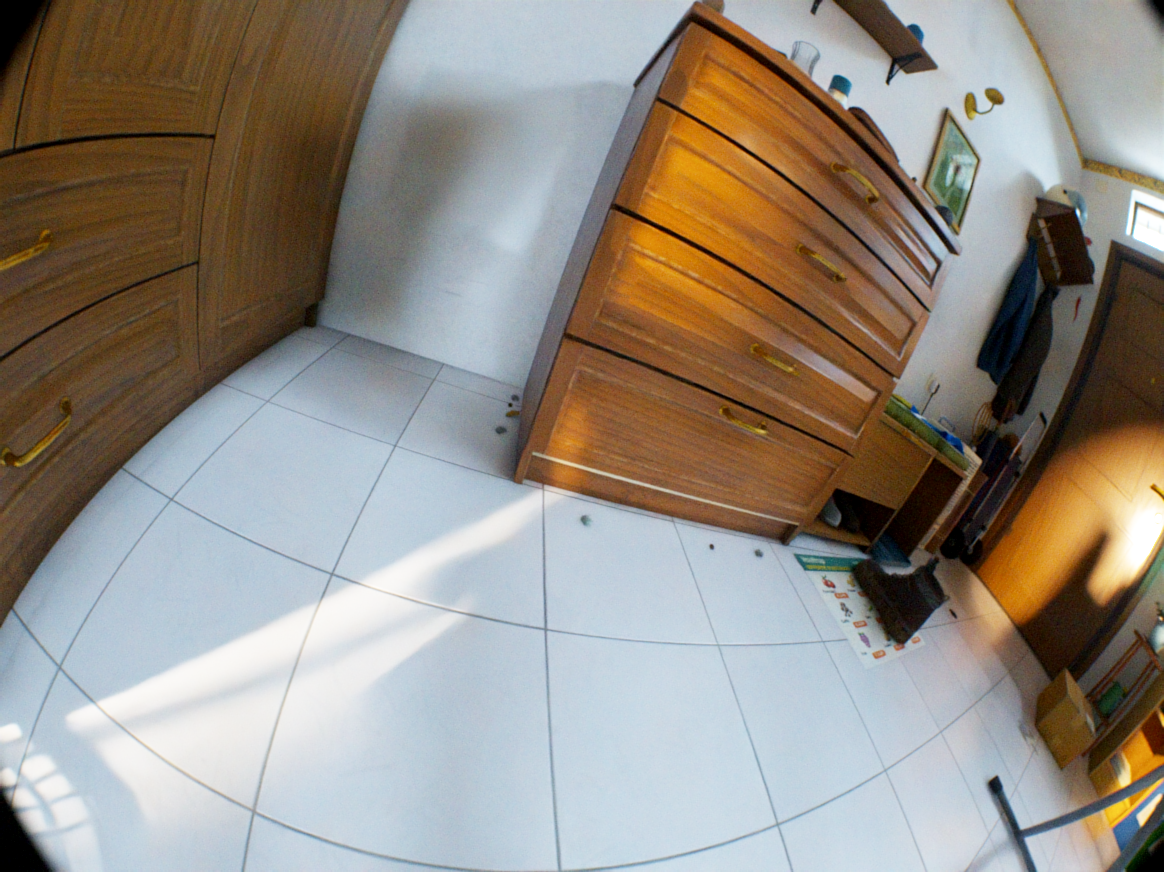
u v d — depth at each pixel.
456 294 0.948
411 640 0.396
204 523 0.342
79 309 0.145
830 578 0.882
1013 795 0.290
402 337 0.978
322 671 0.308
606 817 0.299
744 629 0.629
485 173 0.814
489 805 0.274
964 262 1.025
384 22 0.513
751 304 0.601
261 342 0.678
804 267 0.580
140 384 0.290
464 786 0.281
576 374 0.628
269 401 0.592
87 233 0.125
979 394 1.363
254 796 0.161
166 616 0.224
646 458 0.729
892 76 0.686
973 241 0.981
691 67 0.413
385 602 0.420
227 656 0.249
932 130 0.779
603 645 0.507
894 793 0.357
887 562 1.059
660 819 0.309
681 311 0.596
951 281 1.062
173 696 0.172
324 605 0.371
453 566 0.518
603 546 0.687
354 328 0.942
